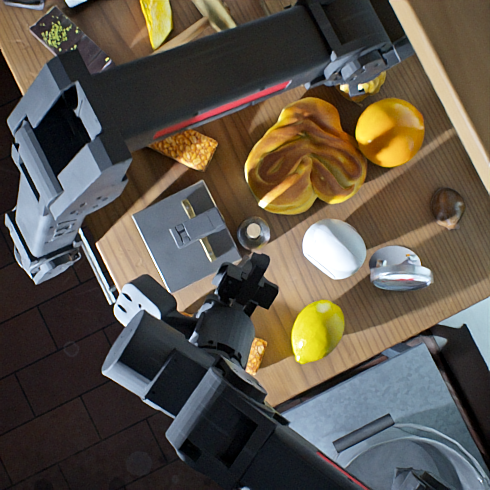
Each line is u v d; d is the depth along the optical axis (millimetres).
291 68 534
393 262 893
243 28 527
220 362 557
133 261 891
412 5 360
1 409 1746
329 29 547
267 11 882
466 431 1299
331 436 1296
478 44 359
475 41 359
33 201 603
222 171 898
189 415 511
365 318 890
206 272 865
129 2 909
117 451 1743
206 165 885
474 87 358
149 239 866
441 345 1660
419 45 370
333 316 835
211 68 511
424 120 904
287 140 858
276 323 888
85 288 1765
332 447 1295
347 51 547
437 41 359
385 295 892
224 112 543
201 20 888
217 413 501
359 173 861
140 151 899
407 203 898
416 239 896
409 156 845
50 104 485
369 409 1299
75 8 908
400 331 889
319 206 897
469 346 1421
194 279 864
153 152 899
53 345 1756
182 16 909
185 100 498
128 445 1744
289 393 884
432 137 903
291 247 894
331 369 886
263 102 904
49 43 882
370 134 832
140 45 906
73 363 1754
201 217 820
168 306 627
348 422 1298
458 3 360
